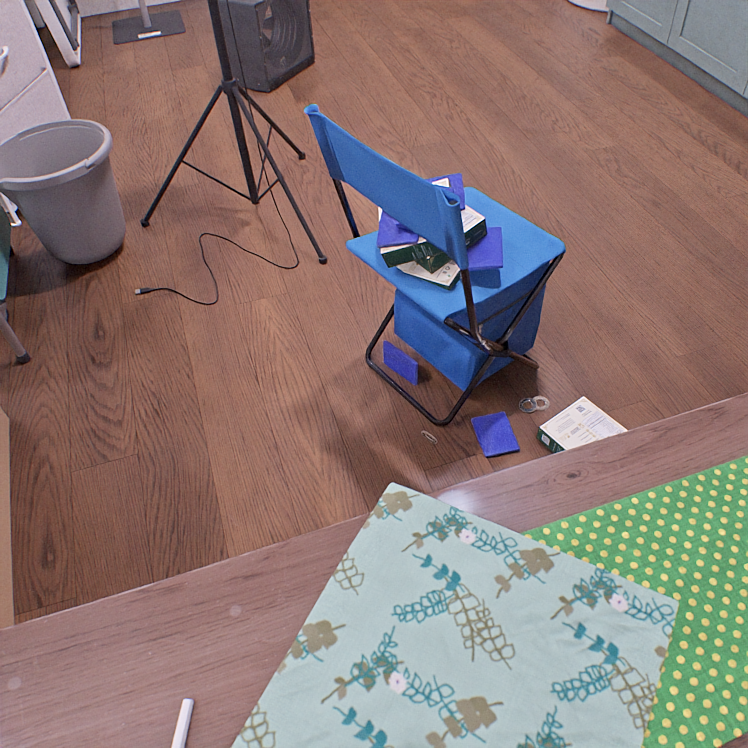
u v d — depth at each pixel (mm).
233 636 562
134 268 1609
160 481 1203
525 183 1869
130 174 1895
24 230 1718
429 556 609
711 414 726
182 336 1453
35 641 555
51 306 1518
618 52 2485
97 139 1525
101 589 1064
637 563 606
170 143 2012
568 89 2263
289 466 1225
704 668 543
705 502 650
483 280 1116
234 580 596
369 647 555
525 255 1156
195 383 1361
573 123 2101
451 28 2624
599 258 1643
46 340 1443
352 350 1428
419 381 1368
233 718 519
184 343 1439
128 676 538
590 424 1248
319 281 1581
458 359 1235
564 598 582
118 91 2263
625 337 1457
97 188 1462
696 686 534
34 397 1334
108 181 1495
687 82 2320
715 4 2093
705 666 545
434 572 598
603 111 2158
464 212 1107
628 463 682
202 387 1354
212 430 1281
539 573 597
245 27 2075
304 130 2064
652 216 1763
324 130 988
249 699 528
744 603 581
